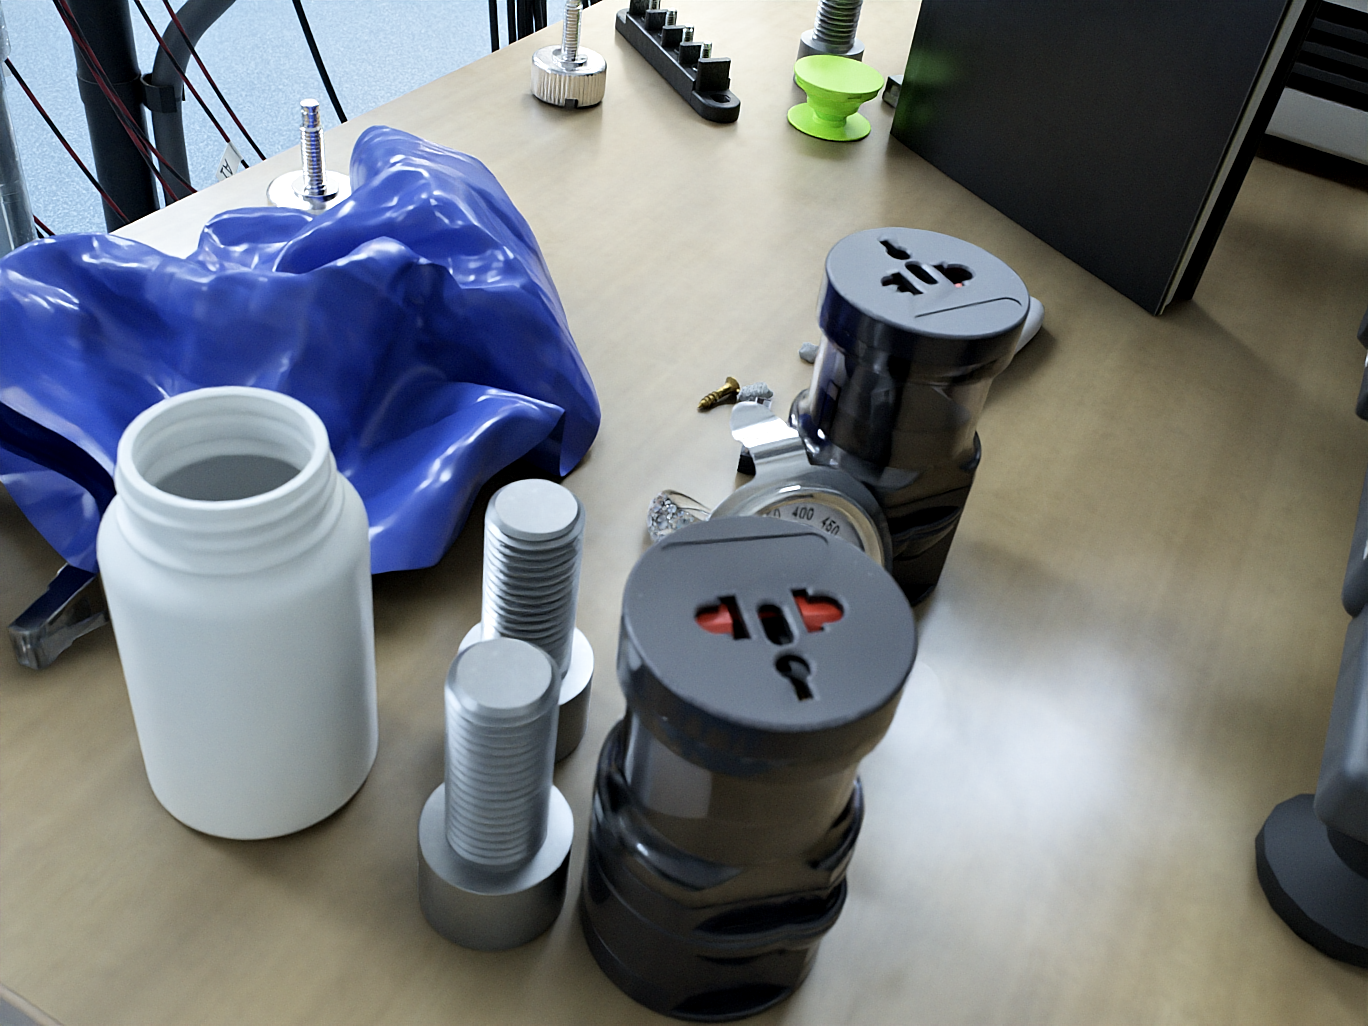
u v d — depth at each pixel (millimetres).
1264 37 417
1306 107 589
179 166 1119
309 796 262
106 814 266
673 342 427
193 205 452
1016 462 402
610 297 443
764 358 427
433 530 312
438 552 316
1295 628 360
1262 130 452
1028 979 266
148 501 216
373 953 251
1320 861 279
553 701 223
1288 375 464
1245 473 414
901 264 306
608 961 250
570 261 458
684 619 208
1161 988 268
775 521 229
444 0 2707
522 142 523
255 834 263
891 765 304
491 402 325
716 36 639
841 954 264
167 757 251
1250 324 489
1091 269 501
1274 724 331
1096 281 499
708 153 539
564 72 542
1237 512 398
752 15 668
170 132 1097
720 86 570
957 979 264
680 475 375
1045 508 386
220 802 255
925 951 268
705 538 223
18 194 675
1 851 257
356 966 249
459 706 220
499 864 244
